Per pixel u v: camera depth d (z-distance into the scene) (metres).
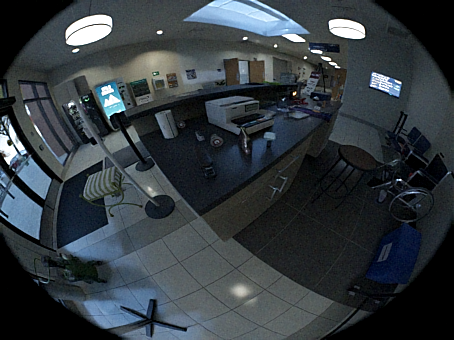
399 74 0.904
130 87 3.437
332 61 6.269
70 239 0.691
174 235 0.960
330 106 0.975
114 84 2.533
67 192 1.340
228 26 2.444
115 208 1.184
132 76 3.237
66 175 1.753
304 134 0.533
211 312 0.351
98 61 2.124
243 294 0.494
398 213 0.629
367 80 1.852
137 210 1.179
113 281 0.461
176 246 0.871
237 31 2.947
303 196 1.185
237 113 0.570
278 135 0.537
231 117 0.566
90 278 0.331
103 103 2.629
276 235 0.899
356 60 1.692
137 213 1.147
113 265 0.613
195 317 0.295
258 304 0.397
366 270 0.345
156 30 1.982
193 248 0.859
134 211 1.166
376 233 0.604
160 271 0.658
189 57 3.973
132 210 1.176
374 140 1.916
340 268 0.489
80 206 1.142
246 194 0.482
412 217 0.432
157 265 0.703
